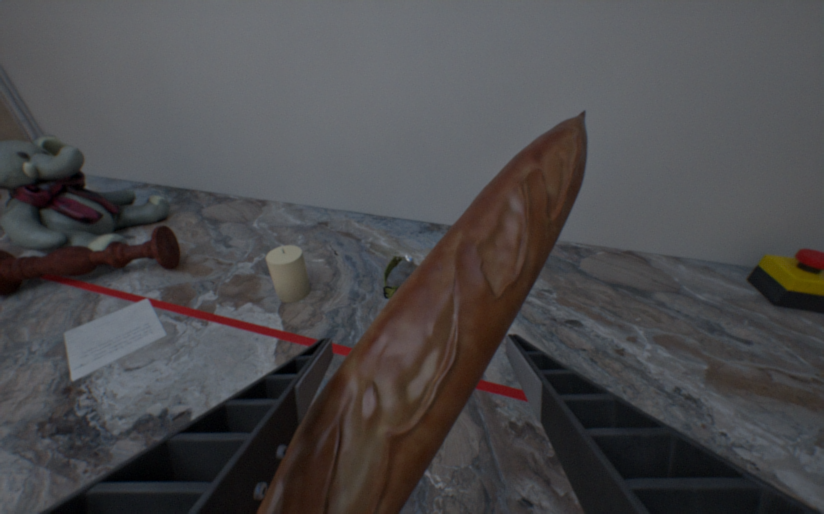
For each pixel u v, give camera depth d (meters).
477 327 0.126
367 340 0.128
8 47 0.749
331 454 0.103
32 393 0.335
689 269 0.545
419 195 0.656
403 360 0.119
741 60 0.419
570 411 0.080
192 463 0.076
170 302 0.458
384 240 0.617
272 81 0.613
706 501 0.058
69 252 0.465
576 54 0.463
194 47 0.620
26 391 0.336
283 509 0.097
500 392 0.342
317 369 0.116
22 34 0.718
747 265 0.552
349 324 0.425
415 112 0.570
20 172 0.504
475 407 0.327
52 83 0.770
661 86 0.456
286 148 0.685
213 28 0.590
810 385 0.354
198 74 0.649
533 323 0.431
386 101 0.574
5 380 0.347
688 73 0.441
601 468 0.064
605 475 0.063
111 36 0.658
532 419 0.317
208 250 0.579
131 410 0.320
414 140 0.598
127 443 0.293
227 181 0.782
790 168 0.465
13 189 0.516
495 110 0.532
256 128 0.679
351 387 0.117
